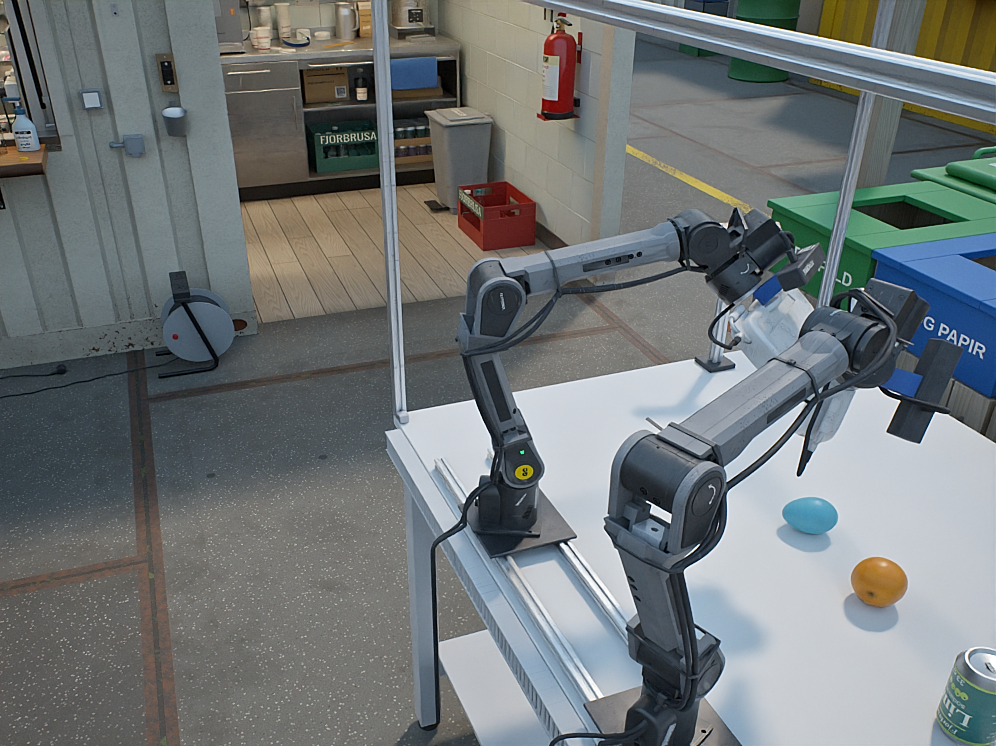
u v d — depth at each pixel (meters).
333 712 2.192
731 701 1.136
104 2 3.240
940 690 1.149
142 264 3.738
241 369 3.735
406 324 4.103
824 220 2.213
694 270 1.221
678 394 1.812
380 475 3.064
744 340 1.179
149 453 3.191
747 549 1.393
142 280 3.779
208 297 3.759
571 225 4.621
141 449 3.214
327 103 5.636
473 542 1.412
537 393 1.819
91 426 3.352
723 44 0.622
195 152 3.579
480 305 1.179
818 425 1.082
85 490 2.999
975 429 1.868
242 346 3.920
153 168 3.562
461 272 4.638
